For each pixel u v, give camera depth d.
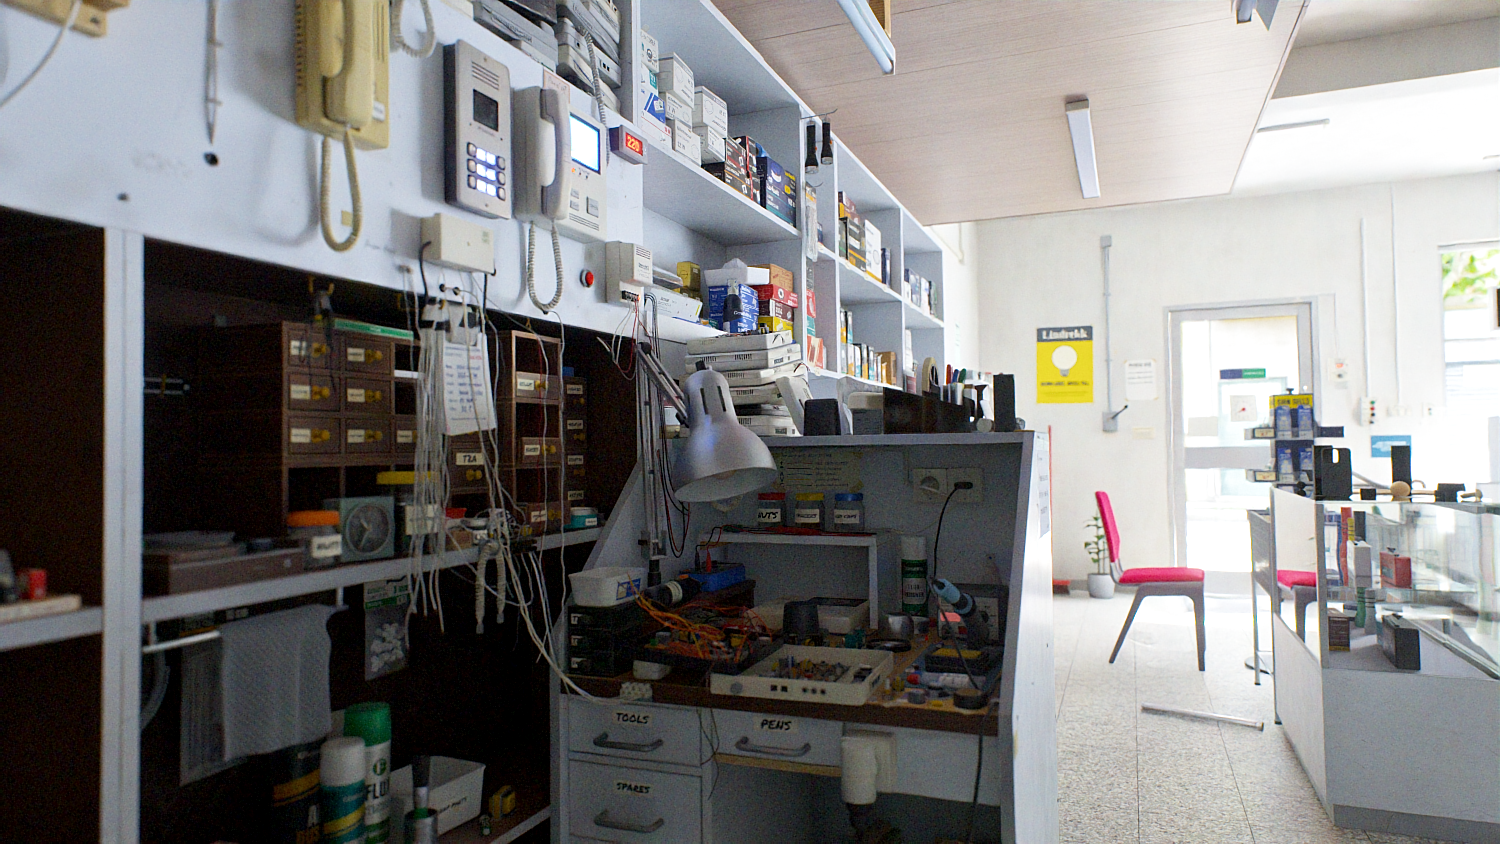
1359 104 4.954
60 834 0.853
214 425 1.171
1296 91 4.221
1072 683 4.385
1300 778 3.128
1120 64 2.815
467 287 1.307
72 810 0.848
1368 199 6.494
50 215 0.810
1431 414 6.309
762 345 1.789
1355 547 2.945
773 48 2.659
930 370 1.740
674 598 1.586
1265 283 6.715
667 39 2.239
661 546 1.682
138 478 0.870
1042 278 7.288
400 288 1.187
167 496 1.144
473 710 1.656
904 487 1.920
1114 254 7.096
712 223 2.468
